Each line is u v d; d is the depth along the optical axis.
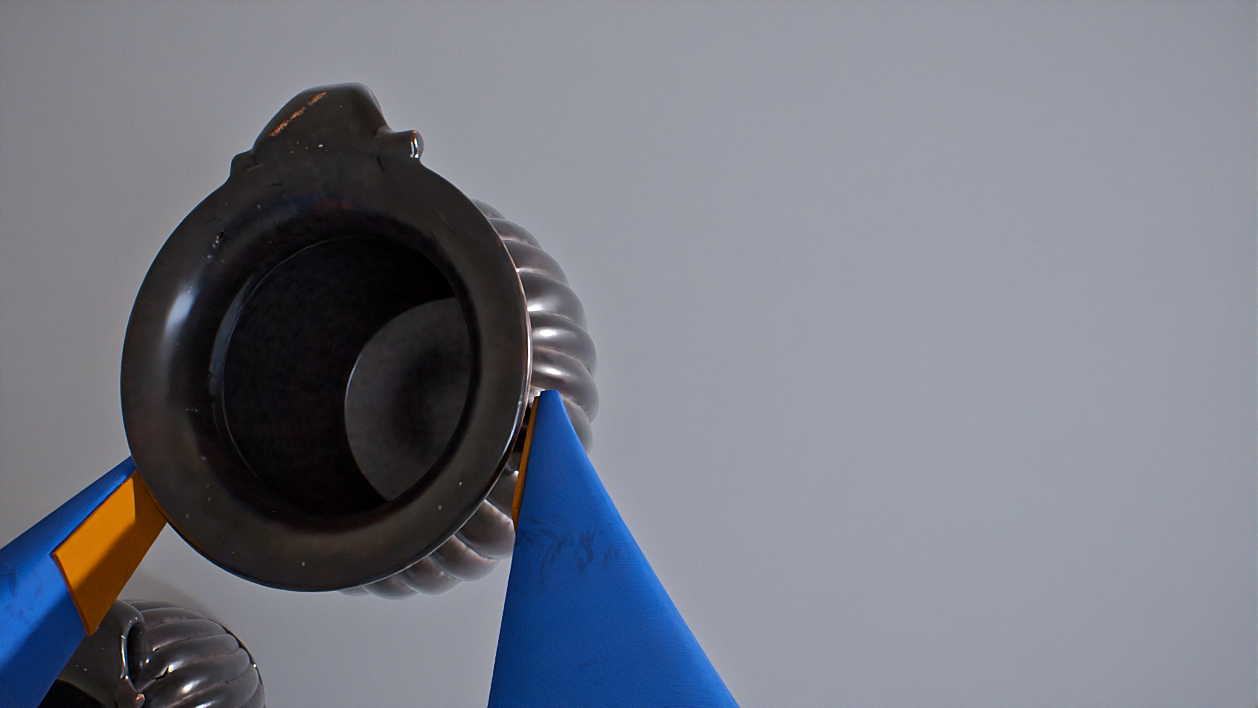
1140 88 0.325
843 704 0.329
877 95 0.331
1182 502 0.323
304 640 0.341
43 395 0.348
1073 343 0.326
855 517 0.330
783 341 0.332
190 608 0.343
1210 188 0.323
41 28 0.350
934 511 0.328
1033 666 0.326
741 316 0.333
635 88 0.336
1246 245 0.322
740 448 0.332
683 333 0.334
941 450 0.328
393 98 0.340
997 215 0.328
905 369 0.329
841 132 0.331
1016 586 0.326
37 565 0.137
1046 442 0.326
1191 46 0.324
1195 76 0.324
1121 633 0.324
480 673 0.337
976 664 0.327
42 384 0.348
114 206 0.347
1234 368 0.322
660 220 0.335
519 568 0.120
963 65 0.329
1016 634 0.326
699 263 0.334
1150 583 0.323
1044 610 0.326
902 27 0.330
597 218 0.336
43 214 0.348
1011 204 0.328
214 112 0.344
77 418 0.347
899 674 0.328
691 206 0.334
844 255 0.331
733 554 0.332
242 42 0.344
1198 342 0.323
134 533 0.166
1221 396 0.322
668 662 0.096
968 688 0.327
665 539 0.334
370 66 0.341
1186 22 0.324
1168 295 0.324
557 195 0.337
